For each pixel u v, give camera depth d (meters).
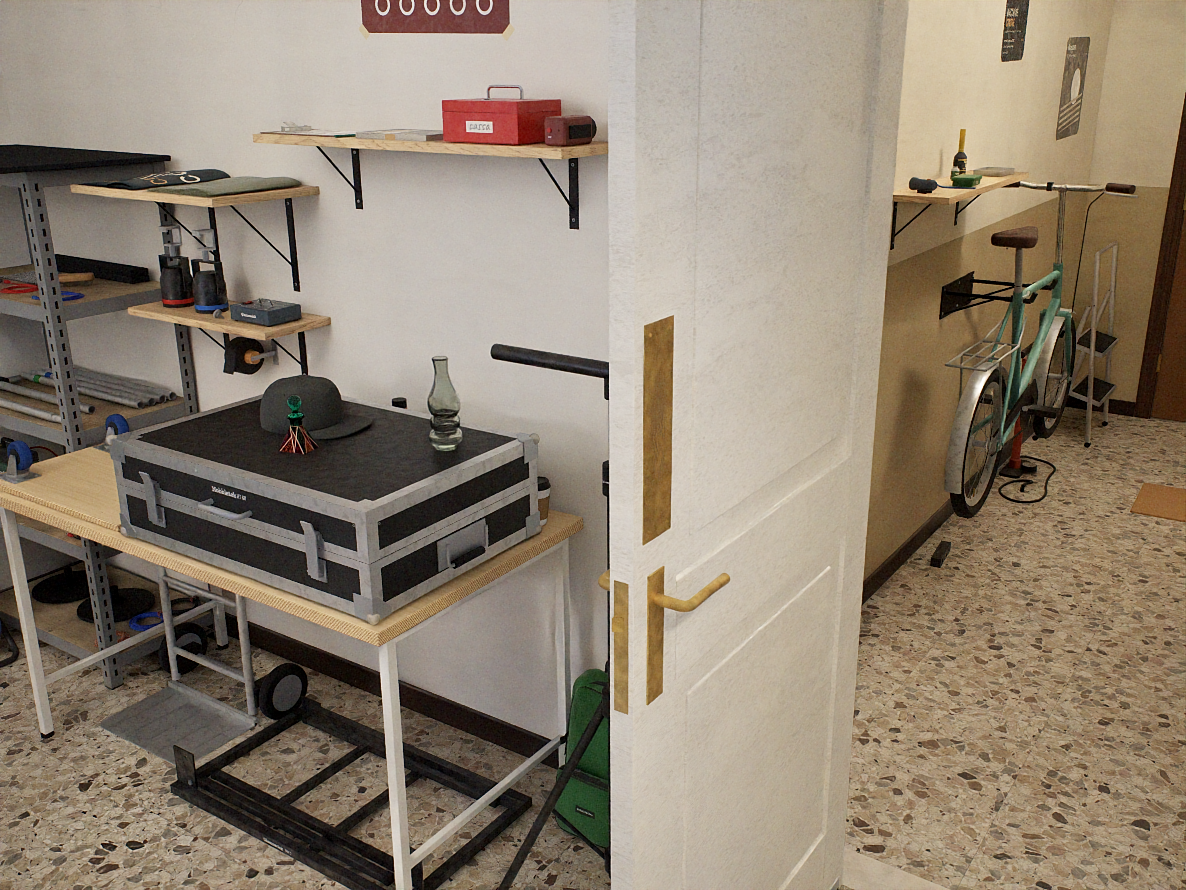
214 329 2.931
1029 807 2.799
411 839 2.694
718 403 1.621
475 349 2.733
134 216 3.355
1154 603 3.834
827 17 1.695
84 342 3.687
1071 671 3.413
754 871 2.071
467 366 2.763
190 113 3.089
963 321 4.274
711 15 1.415
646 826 1.654
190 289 3.113
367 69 2.687
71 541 3.269
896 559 4.059
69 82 3.354
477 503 2.346
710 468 1.636
